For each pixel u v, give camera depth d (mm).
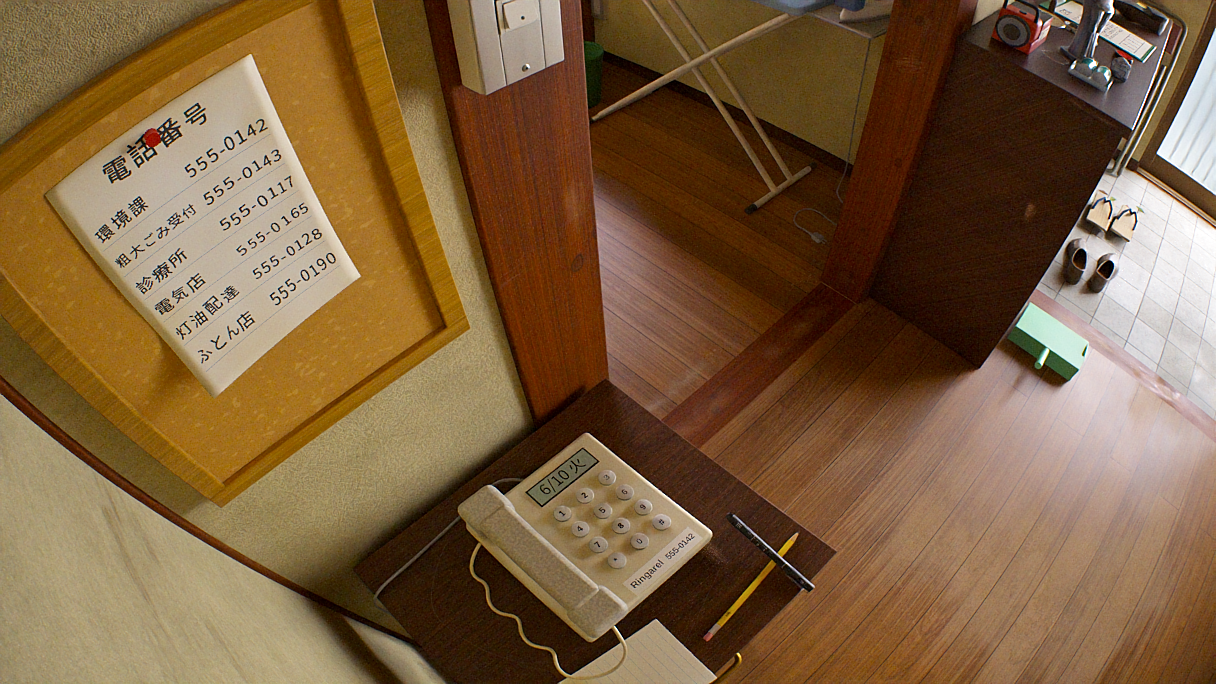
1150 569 1256
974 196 1370
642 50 2487
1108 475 1449
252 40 299
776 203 2097
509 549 656
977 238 1436
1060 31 1225
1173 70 1877
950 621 1249
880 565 1352
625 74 2614
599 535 711
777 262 1932
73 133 237
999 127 1206
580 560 692
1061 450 1510
